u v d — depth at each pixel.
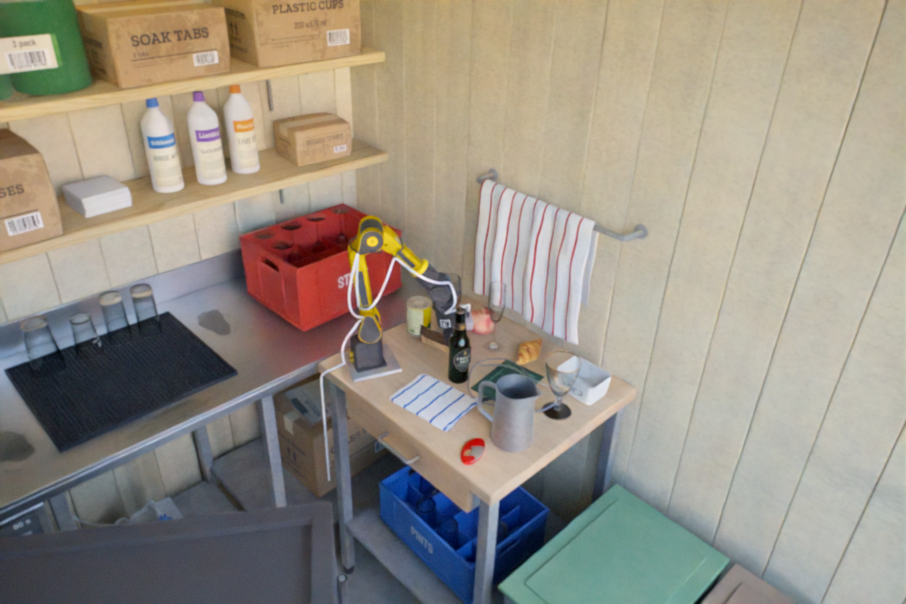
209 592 0.968
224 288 2.363
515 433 1.706
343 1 2.019
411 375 1.988
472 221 2.246
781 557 1.835
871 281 1.438
